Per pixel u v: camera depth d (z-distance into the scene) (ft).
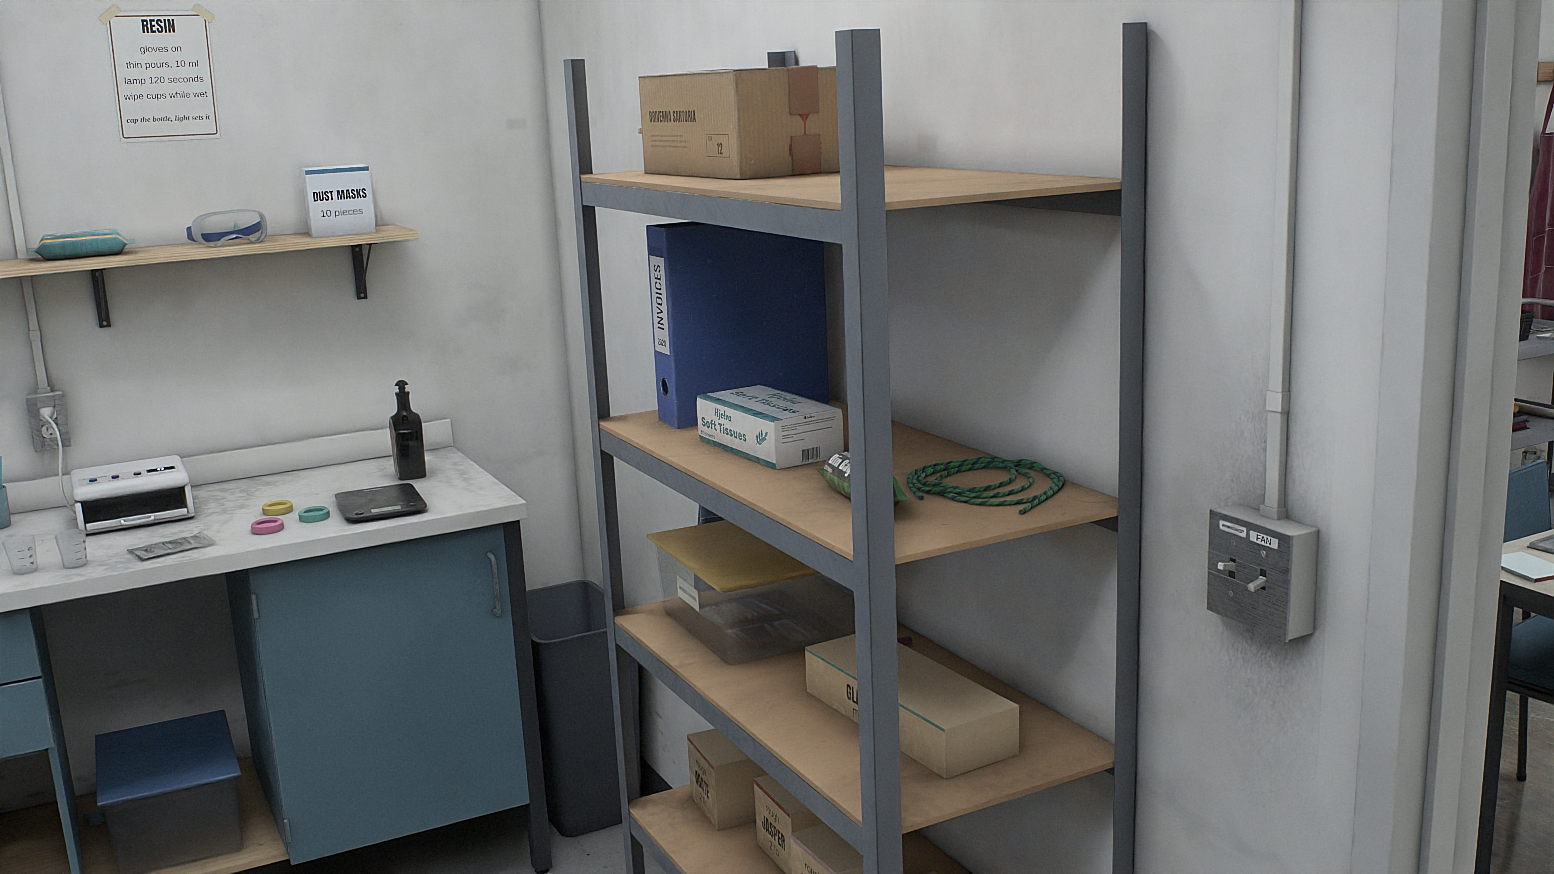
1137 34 5.450
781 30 8.064
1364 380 4.822
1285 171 4.937
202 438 11.052
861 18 7.300
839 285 7.912
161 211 10.609
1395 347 4.641
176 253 10.047
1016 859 7.178
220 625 11.384
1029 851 7.063
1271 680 5.418
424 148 11.406
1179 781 5.979
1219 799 5.774
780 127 6.643
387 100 11.204
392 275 11.483
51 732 9.125
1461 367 4.611
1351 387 4.876
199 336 10.901
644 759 12.032
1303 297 5.006
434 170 11.475
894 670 5.497
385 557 9.918
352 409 11.540
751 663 7.356
